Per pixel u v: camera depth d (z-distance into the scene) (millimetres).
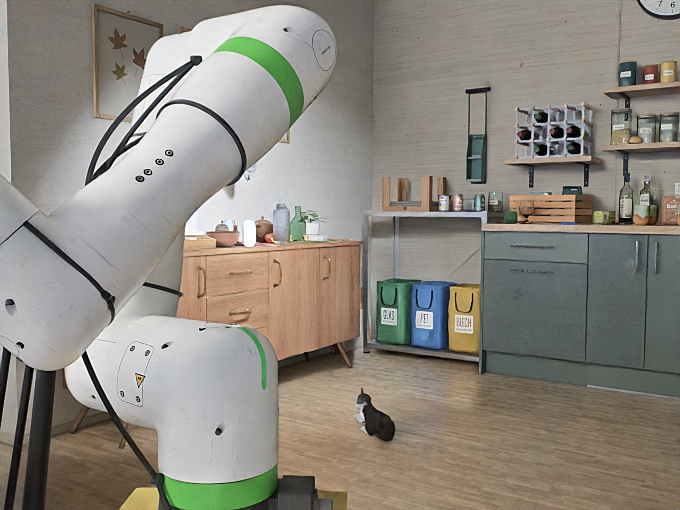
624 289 3601
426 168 4845
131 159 652
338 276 3974
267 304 3436
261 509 739
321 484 2419
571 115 4272
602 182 4189
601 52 4155
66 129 2930
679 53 3920
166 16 3372
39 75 2816
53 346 553
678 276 3455
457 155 4709
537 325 3869
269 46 758
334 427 3060
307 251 3707
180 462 716
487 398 3549
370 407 3102
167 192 642
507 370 4049
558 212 3923
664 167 3993
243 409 716
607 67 4140
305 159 4387
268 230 3772
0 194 544
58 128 2898
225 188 3773
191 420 708
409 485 2413
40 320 543
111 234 589
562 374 3869
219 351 714
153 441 2863
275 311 3493
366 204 5044
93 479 2455
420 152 4865
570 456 2708
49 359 560
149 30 3271
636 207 3597
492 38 4530
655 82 3875
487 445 2832
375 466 2593
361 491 2360
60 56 2893
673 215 3651
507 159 4235
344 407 3374
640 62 4036
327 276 3879
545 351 3851
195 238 3339
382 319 4649
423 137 4846
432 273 4861
